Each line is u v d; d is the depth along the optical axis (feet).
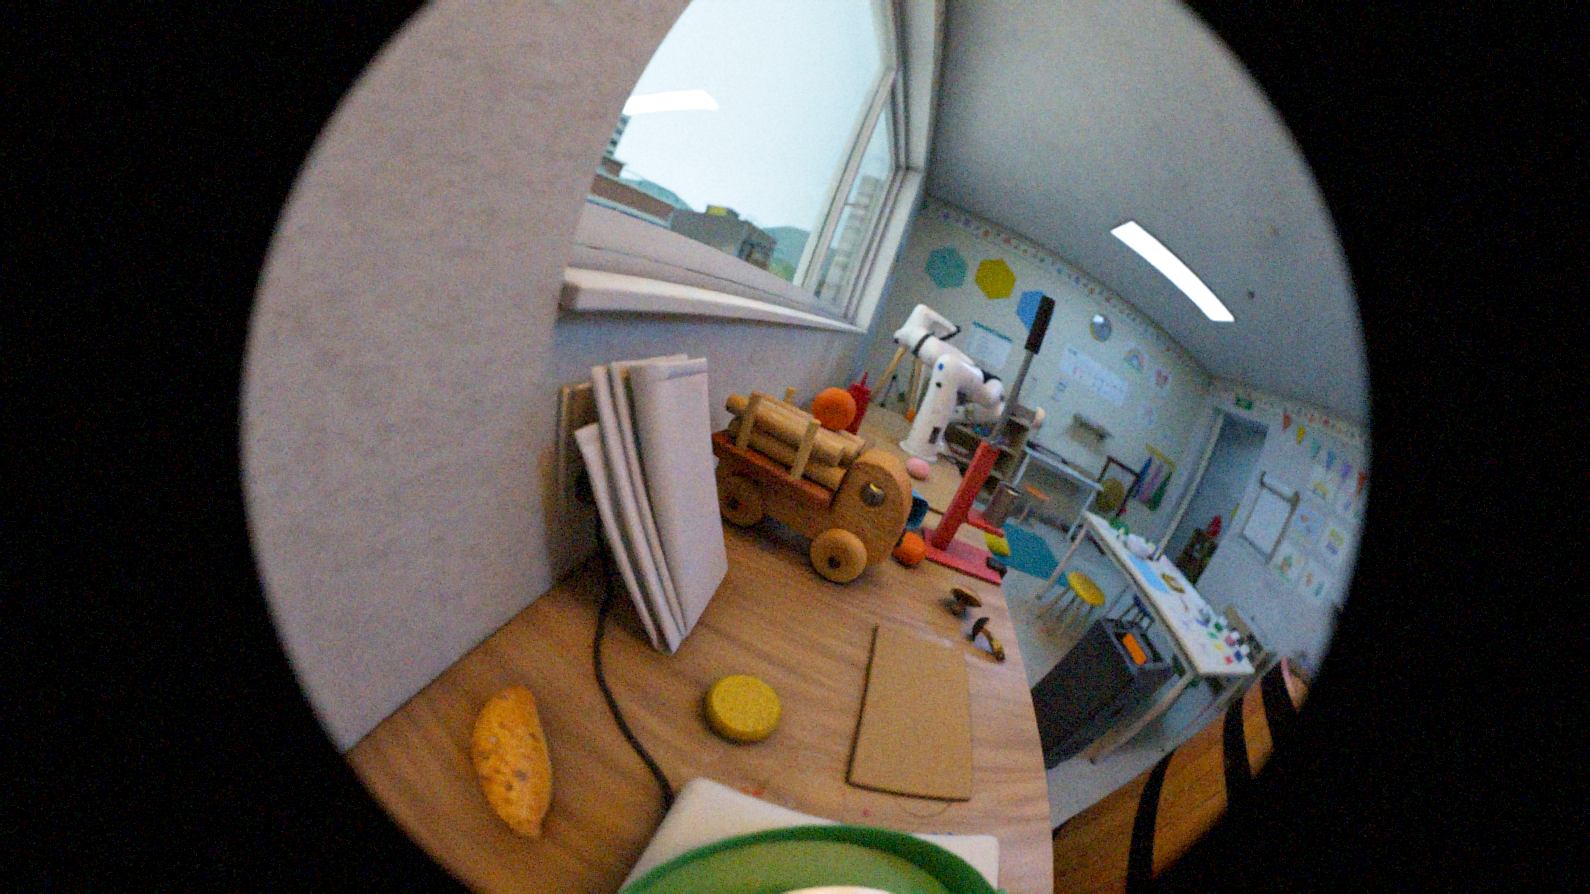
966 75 3.240
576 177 0.488
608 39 0.310
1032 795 0.525
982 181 6.597
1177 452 8.207
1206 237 2.749
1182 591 2.944
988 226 8.716
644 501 0.793
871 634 1.174
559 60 0.268
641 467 0.827
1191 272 3.928
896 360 5.142
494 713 0.340
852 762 0.655
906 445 3.505
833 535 1.352
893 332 10.266
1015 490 1.752
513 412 0.596
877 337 10.419
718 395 1.666
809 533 1.456
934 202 8.957
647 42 0.386
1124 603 6.107
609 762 0.470
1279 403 3.409
